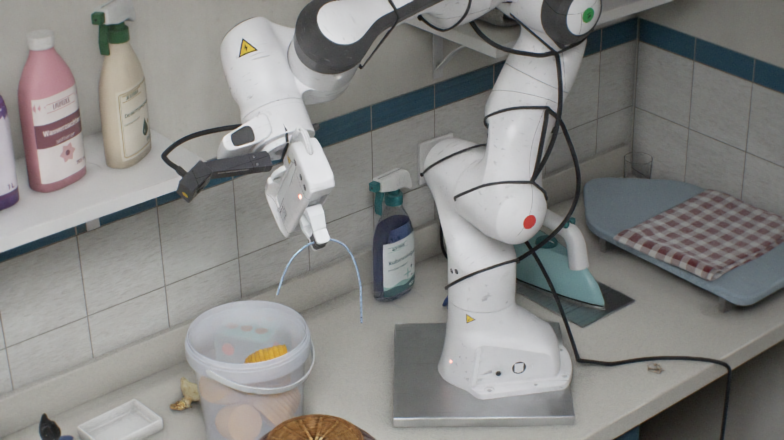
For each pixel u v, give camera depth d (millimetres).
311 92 1963
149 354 2459
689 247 2691
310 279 2639
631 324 2593
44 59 1999
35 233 1984
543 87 2205
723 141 2912
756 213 2803
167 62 2292
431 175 2322
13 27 2094
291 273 2624
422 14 2047
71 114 2053
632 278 2738
